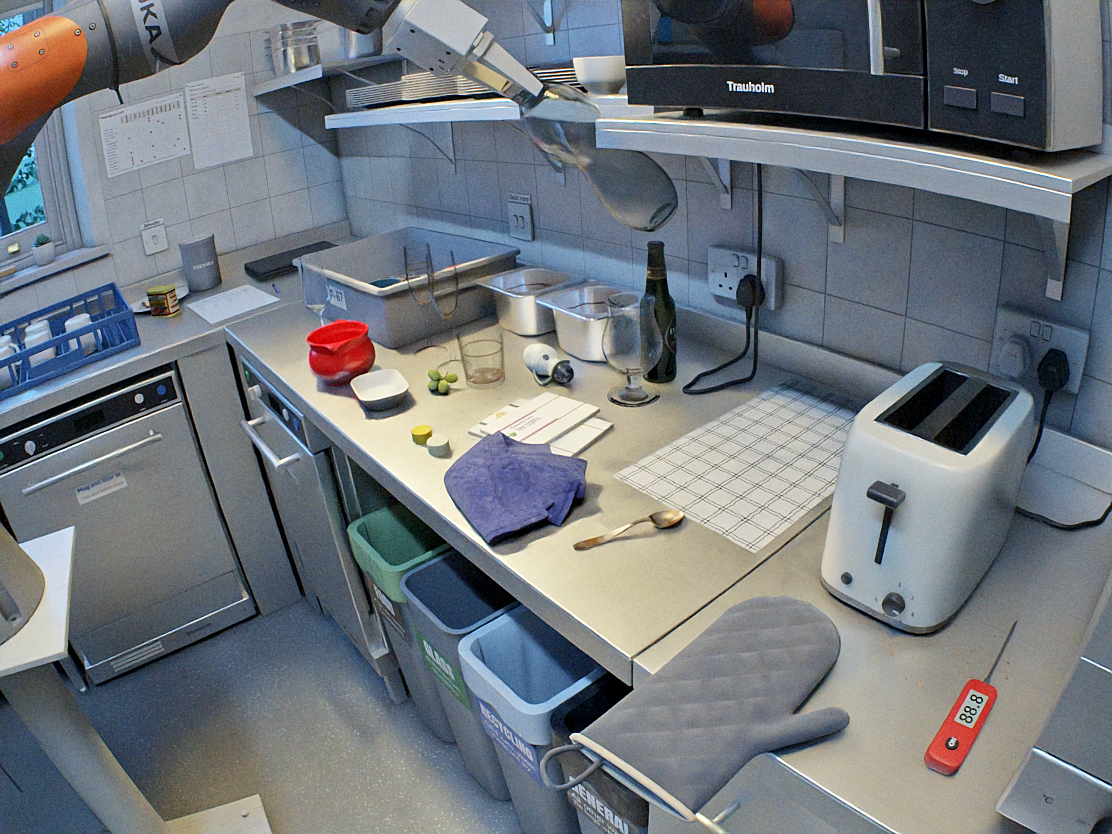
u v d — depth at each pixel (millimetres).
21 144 626
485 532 836
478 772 1439
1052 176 425
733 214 1202
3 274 1740
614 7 1224
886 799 474
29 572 802
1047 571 677
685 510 873
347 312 1548
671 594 740
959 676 575
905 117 531
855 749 527
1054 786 346
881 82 535
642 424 1081
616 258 1478
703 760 514
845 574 672
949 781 473
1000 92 451
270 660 1866
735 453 982
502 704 1038
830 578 697
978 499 567
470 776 1510
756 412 1084
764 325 1234
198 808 1377
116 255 1996
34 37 510
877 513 626
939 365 747
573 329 1282
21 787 1320
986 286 875
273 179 2282
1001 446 583
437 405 1191
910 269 969
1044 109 427
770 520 837
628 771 514
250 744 1581
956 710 523
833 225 1048
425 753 1575
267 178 2267
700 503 883
